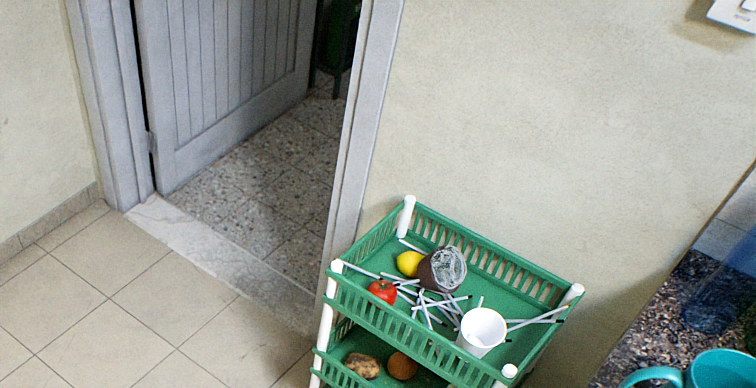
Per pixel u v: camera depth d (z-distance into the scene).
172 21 2.150
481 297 1.431
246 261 2.437
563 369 1.584
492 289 1.505
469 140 1.364
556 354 1.569
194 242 2.492
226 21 2.339
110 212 2.589
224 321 2.290
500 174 1.366
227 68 2.487
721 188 1.104
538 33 1.143
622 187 1.214
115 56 2.103
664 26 1.015
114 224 2.552
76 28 2.006
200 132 2.585
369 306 1.480
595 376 1.099
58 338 2.255
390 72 1.388
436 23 1.254
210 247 2.477
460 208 1.488
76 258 2.456
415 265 1.480
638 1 1.017
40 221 2.464
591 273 1.370
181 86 2.356
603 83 1.124
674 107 1.075
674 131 1.097
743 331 1.148
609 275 1.345
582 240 1.336
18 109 2.126
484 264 1.543
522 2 1.129
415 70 1.346
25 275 2.412
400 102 1.418
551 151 1.261
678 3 0.985
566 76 1.157
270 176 2.698
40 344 2.241
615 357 1.120
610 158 1.195
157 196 2.632
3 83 2.032
